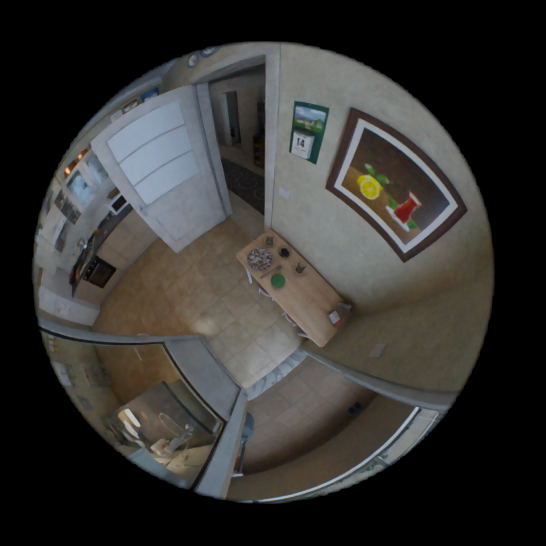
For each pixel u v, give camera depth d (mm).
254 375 1447
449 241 172
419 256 342
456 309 136
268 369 1477
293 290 1064
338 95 151
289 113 350
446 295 225
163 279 1873
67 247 659
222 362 1499
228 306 1754
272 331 1648
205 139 982
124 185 725
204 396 726
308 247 1031
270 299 1789
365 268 681
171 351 840
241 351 1557
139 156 638
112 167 478
